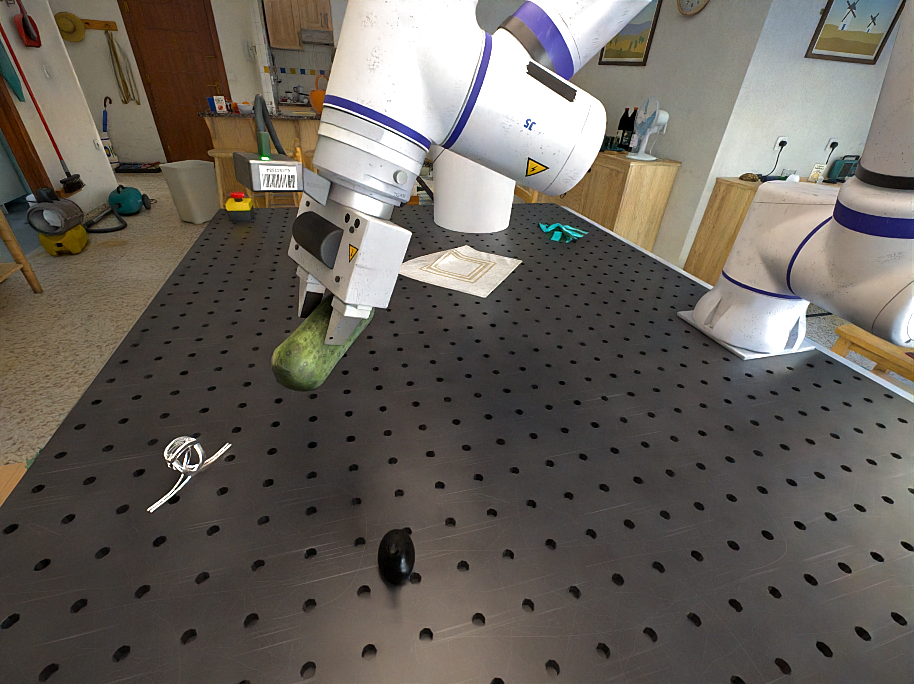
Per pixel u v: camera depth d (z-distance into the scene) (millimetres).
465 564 427
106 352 2092
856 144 3023
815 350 823
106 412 575
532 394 658
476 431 582
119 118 5407
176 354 698
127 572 397
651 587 411
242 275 977
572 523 467
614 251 1266
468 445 560
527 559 429
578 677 345
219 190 3562
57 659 337
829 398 691
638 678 347
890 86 484
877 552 457
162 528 436
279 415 588
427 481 505
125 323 2331
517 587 404
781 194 692
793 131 2799
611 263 1176
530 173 402
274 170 319
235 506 462
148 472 494
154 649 346
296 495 478
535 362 735
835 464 565
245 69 5512
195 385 633
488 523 461
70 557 406
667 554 441
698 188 2881
